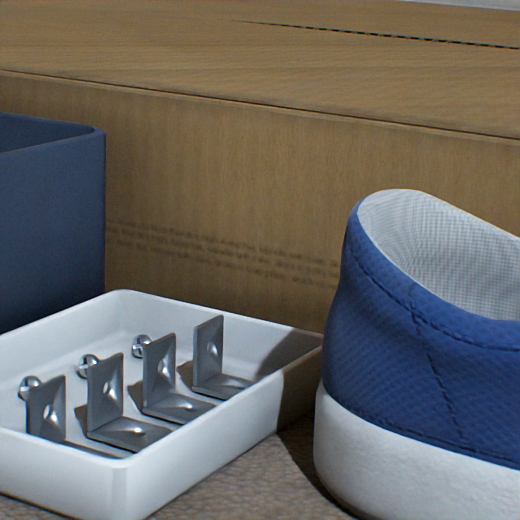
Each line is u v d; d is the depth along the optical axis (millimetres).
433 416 314
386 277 314
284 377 384
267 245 452
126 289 455
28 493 335
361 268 321
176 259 474
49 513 333
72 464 324
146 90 466
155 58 535
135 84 469
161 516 334
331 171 432
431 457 316
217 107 450
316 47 594
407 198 352
